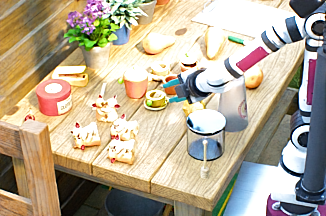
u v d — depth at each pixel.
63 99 2.060
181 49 2.367
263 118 2.066
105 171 1.901
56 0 2.433
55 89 2.079
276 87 2.175
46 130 1.745
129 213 2.452
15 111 2.108
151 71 2.242
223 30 2.464
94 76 2.249
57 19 2.468
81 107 2.116
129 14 2.301
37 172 1.793
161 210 2.291
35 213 1.888
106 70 2.275
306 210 1.898
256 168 2.145
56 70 2.212
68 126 2.042
